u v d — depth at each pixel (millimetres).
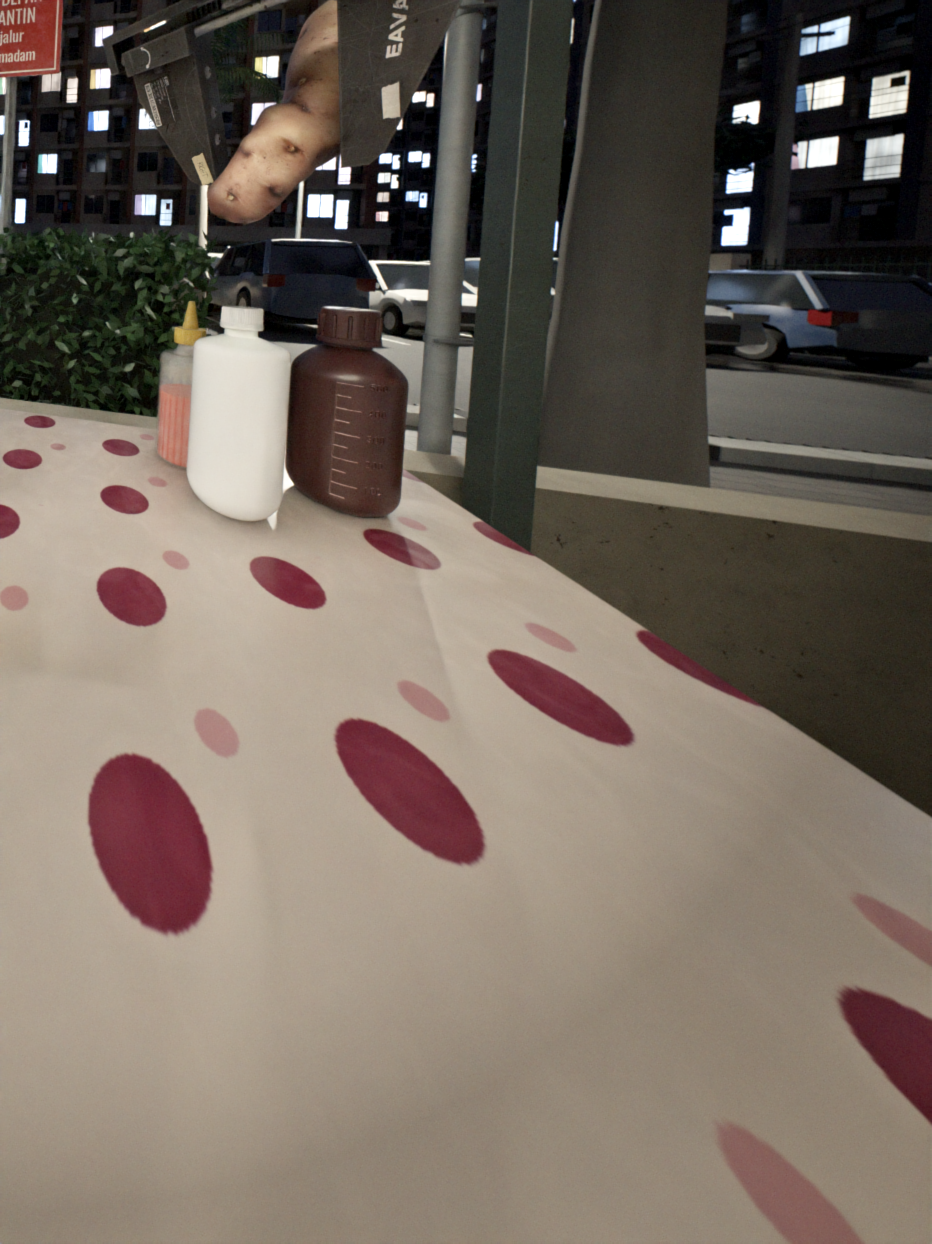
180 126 213
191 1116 87
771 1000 105
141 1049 95
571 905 120
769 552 675
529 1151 85
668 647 211
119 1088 90
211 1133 86
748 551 681
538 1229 78
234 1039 97
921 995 107
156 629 208
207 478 307
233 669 188
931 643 632
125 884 120
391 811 140
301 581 246
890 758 644
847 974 110
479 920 117
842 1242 78
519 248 664
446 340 877
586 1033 99
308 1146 85
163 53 192
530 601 238
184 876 122
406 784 148
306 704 174
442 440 891
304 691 180
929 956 114
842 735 657
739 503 724
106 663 188
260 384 288
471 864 128
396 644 205
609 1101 91
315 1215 79
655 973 109
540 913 118
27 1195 79
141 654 193
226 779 147
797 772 157
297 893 120
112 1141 85
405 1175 83
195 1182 81
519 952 111
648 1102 91
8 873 121
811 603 663
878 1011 105
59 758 151
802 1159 86
